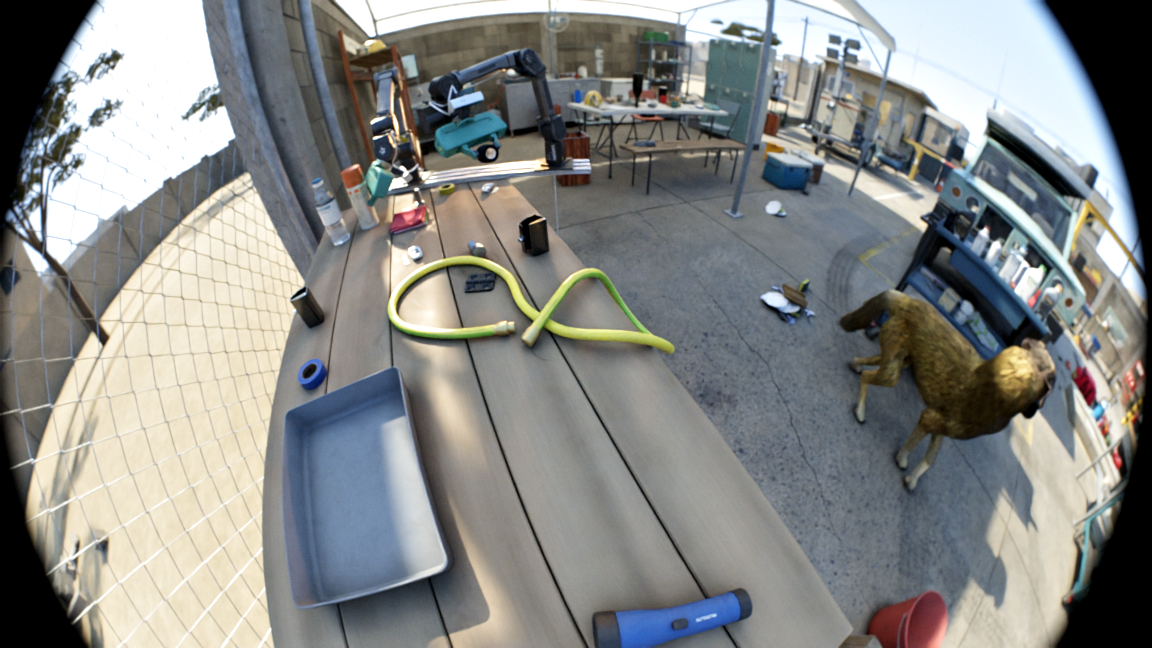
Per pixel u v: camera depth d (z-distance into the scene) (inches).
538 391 18.43
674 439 16.03
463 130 27.86
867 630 22.56
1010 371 16.94
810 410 51.30
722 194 117.99
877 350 59.80
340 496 13.51
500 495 14.30
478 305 23.71
